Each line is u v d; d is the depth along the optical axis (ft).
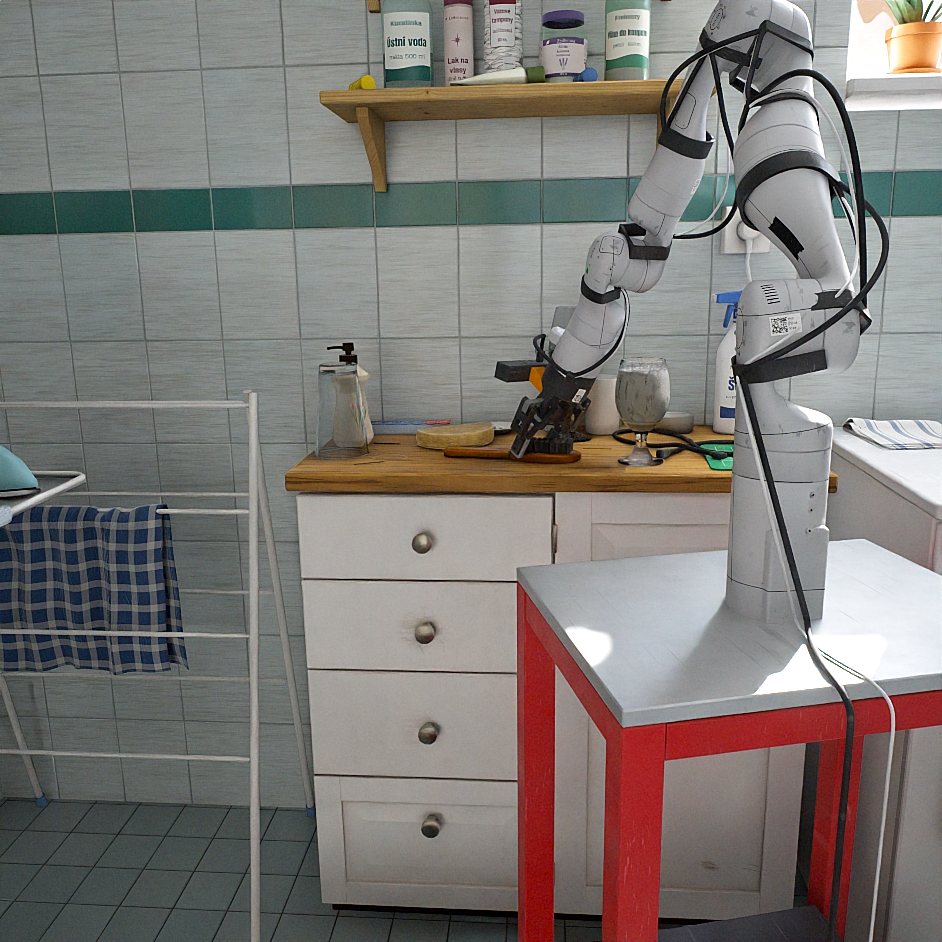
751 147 3.026
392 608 4.571
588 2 4.948
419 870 4.932
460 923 5.176
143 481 5.822
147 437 5.749
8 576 4.912
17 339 5.667
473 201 5.245
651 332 5.337
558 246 5.266
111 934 5.132
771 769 4.609
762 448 2.610
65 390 5.721
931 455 4.466
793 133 2.970
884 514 4.151
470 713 4.673
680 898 4.830
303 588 4.585
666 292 5.277
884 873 4.134
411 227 5.315
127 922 5.225
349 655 4.652
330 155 5.250
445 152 5.195
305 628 4.638
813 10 4.868
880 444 4.662
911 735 3.847
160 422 5.718
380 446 4.953
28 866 5.730
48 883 5.568
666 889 4.829
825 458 2.771
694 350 5.342
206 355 5.591
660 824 2.416
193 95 5.234
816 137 3.007
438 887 4.938
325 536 4.509
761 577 2.847
